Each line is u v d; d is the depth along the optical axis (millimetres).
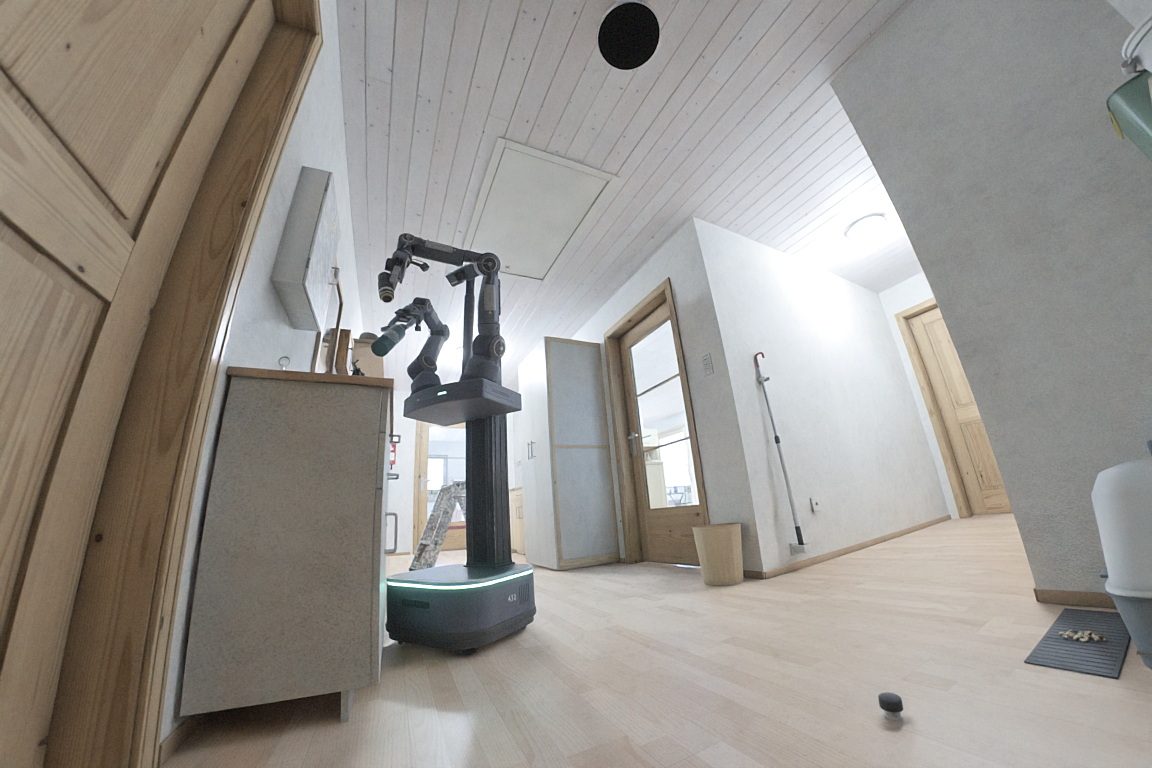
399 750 655
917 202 1383
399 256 1260
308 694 741
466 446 1746
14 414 434
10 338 421
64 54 437
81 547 550
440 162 2053
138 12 547
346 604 830
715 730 663
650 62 1620
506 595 1315
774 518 2086
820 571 1913
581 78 1675
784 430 2360
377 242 2617
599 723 729
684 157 2155
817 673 829
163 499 636
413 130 1845
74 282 521
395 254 1256
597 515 3222
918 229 1381
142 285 669
